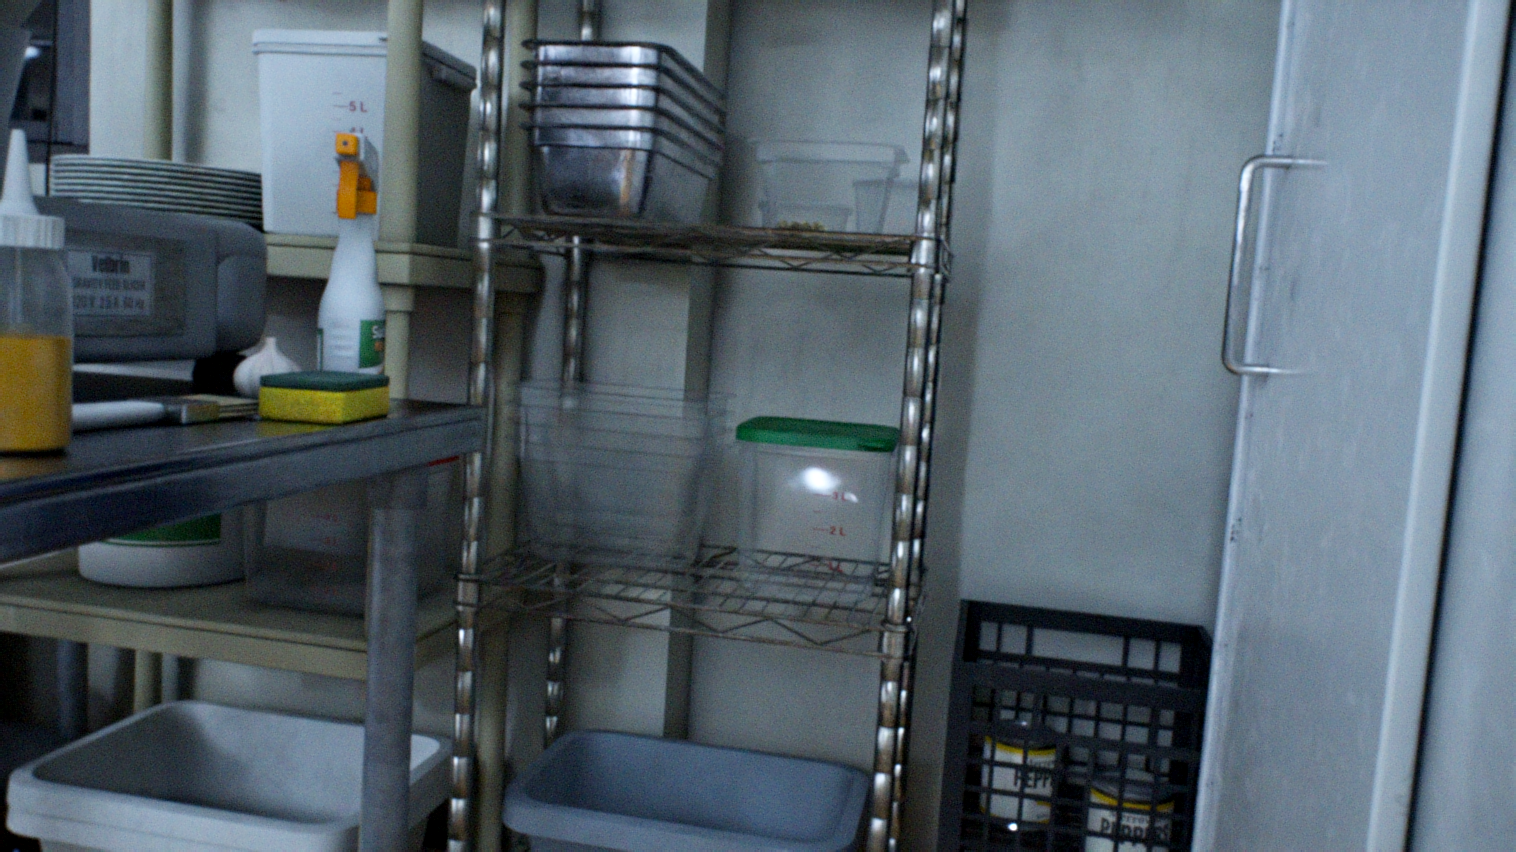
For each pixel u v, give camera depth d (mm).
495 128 1311
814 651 1783
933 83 1209
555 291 1660
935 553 1734
